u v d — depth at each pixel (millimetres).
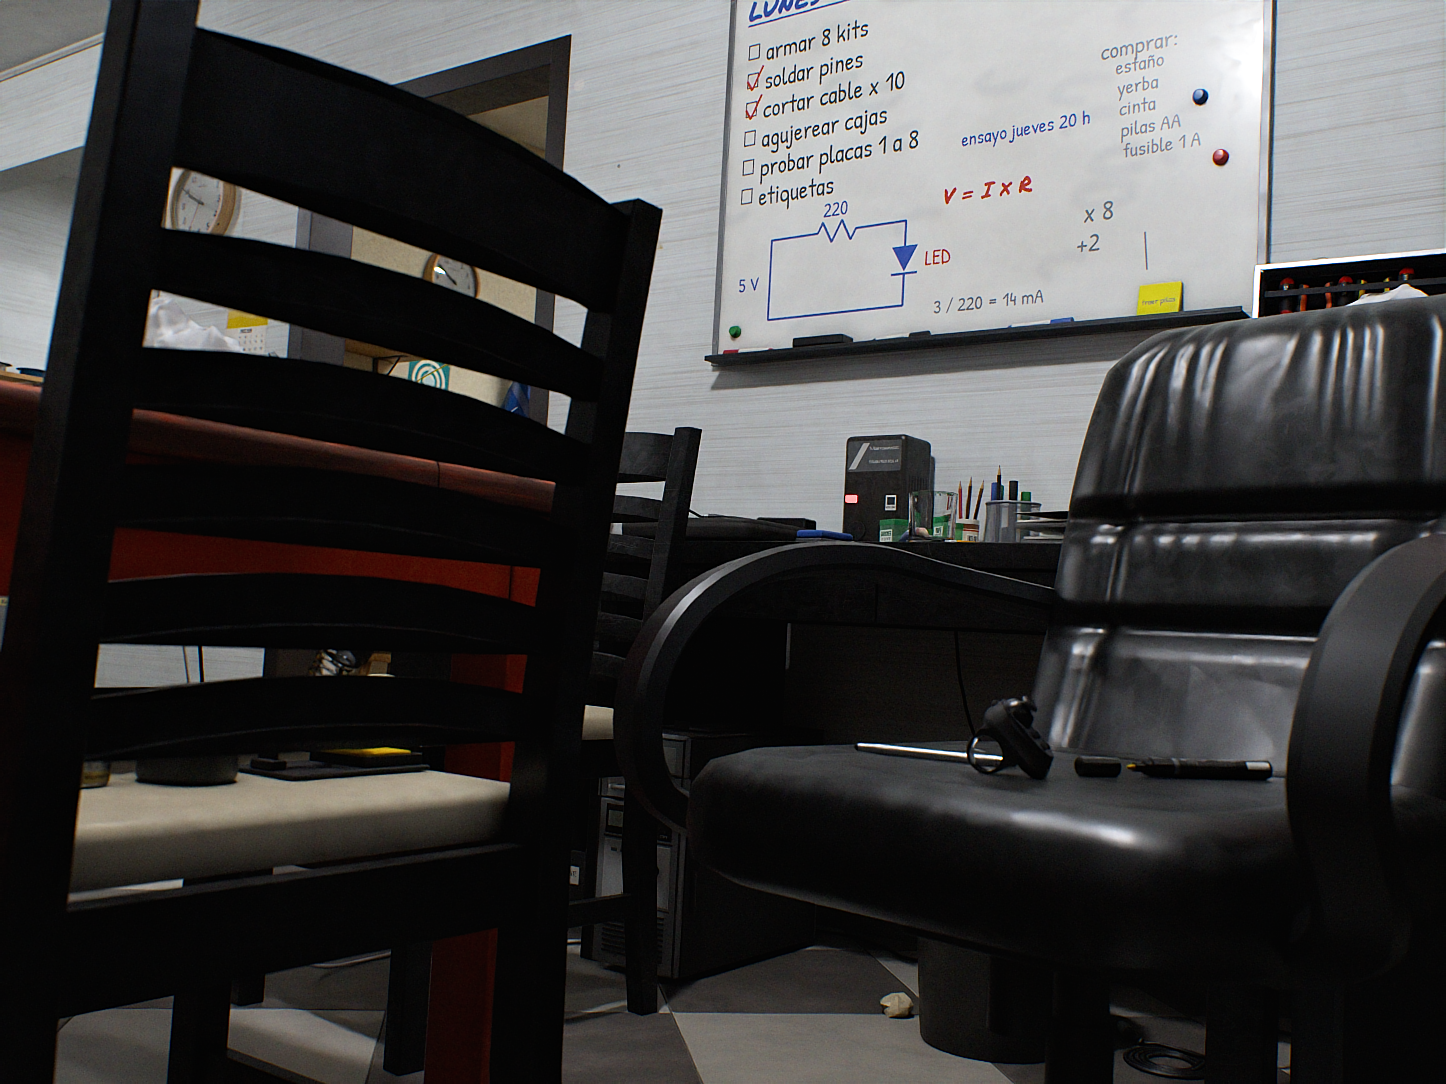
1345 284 2266
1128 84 2578
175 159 745
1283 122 2418
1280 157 2415
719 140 3159
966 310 2735
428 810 994
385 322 870
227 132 766
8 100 5197
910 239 2825
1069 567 1464
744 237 3076
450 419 930
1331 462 1285
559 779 1038
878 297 2857
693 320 3157
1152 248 2523
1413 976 1617
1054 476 2609
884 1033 2063
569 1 3485
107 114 709
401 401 893
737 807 1023
